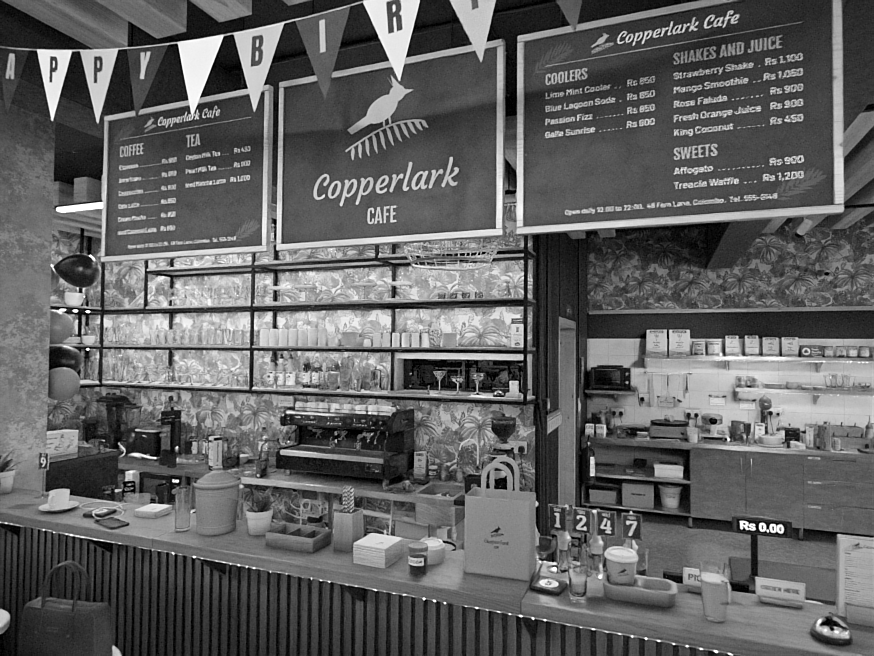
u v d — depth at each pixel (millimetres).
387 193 1783
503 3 2399
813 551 5346
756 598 1637
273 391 4718
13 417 2967
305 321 5014
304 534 2109
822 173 1362
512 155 3305
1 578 2761
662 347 6546
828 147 1359
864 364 6015
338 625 2083
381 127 1798
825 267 6167
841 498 5479
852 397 6045
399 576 1774
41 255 3103
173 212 2102
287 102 1931
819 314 6175
